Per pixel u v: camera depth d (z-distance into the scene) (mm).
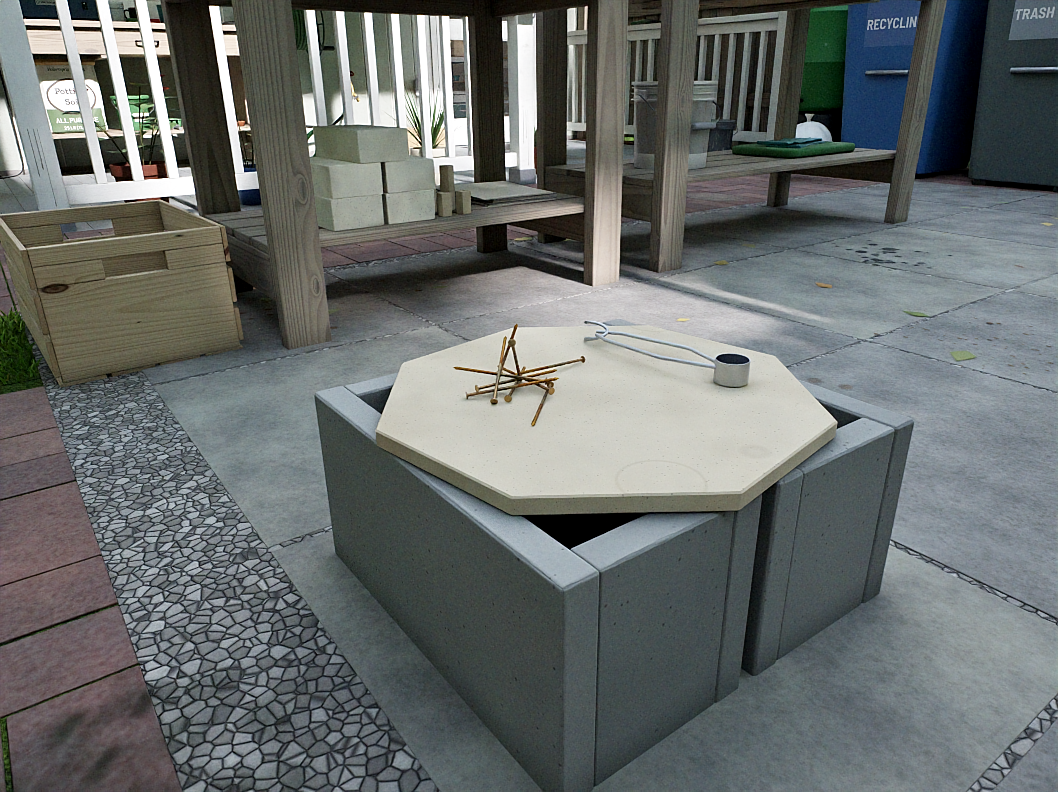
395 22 3153
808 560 633
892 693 620
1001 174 3407
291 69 1289
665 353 789
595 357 780
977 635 683
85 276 1251
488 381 721
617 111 1736
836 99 4265
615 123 1744
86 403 1212
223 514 893
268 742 582
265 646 682
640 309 1668
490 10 2010
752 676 639
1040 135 3240
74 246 1228
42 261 1207
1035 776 544
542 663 492
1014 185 3485
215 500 923
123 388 1270
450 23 5718
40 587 763
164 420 1146
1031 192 3268
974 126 3455
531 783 544
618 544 494
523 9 1900
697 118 2087
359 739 584
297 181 1353
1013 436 1057
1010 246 2240
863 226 2569
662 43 1790
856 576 699
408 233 1559
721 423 627
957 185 3506
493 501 535
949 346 1415
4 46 2408
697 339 830
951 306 1662
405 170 1572
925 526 848
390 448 614
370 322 1600
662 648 539
